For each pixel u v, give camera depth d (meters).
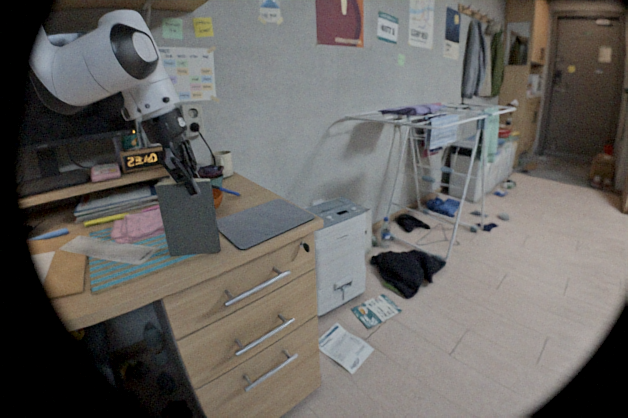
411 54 2.003
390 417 0.849
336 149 1.652
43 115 0.642
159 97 0.465
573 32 3.504
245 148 1.253
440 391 0.930
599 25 3.234
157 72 0.464
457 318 1.270
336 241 1.226
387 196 2.121
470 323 1.235
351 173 1.785
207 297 0.584
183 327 0.554
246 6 1.132
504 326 1.198
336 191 1.719
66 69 0.333
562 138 3.883
